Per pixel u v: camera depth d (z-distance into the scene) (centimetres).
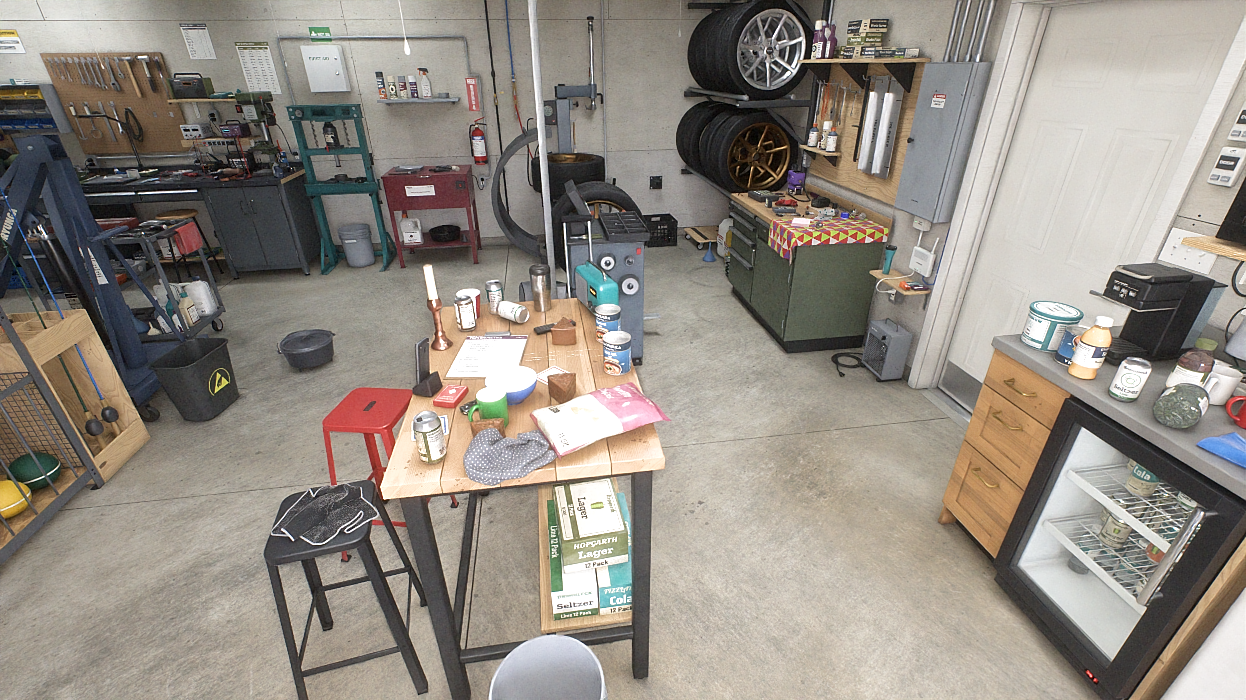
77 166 493.2
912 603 205.6
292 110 488.5
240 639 195.6
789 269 354.8
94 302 346.4
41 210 474.3
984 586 211.9
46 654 191.4
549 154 544.7
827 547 229.6
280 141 535.7
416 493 129.3
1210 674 140.8
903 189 319.7
